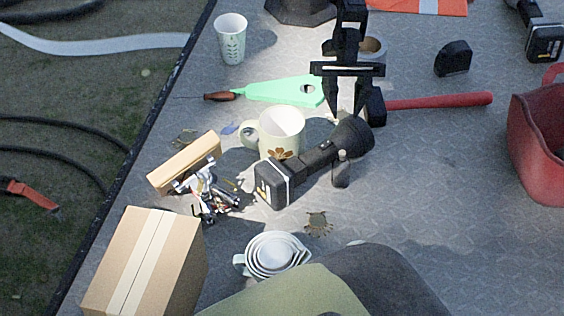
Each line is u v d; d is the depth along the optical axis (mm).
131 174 1656
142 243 1328
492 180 1636
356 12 1470
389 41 1939
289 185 1544
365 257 1187
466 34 1954
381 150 1695
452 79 1844
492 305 1436
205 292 1460
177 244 1327
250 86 1811
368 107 1720
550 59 1868
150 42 3428
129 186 1634
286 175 1530
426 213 1579
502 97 1802
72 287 1470
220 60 1897
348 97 1807
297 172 1566
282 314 1109
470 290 1458
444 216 1574
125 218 1365
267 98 1793
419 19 1996
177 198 1611
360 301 1127
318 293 1131
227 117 1767
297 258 1453
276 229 1556
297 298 1126
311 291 1134
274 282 1156
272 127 1662
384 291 1142
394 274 1168
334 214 1580
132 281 1278
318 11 2003
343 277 1154
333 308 1114
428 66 1876
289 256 1420
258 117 1766
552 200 1533
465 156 1681
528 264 1495
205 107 1789
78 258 1499
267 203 1586
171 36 3429
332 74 1495
